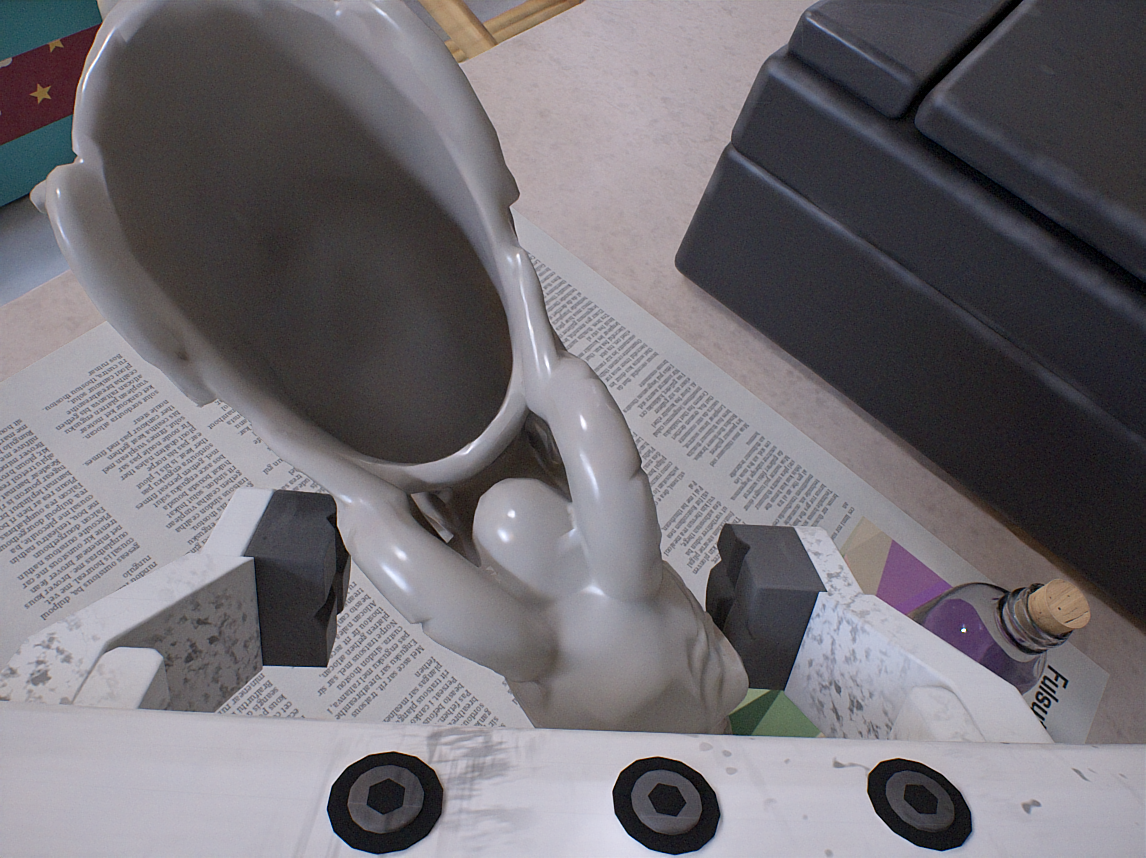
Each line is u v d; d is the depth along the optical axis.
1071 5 0.336
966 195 0.287
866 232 0.321
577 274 0.397
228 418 0.318
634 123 0.470
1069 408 0.309
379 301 0.139
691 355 0.385
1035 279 0.288
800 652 0.105
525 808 0.058
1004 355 0.314
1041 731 0.082
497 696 0.284
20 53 1.066
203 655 0.090
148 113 0.095
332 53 0.096
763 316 0.382
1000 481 0.352
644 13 0.535
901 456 0.380
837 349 0.366
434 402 0.141
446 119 0.090
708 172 0.460
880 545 0.351
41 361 0.314
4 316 0.321
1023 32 0.312
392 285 0.140
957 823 0.061
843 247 0.331
